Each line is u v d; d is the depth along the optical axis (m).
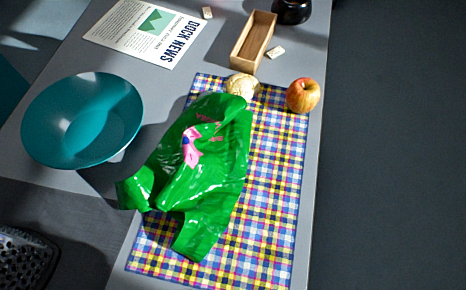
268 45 0.861
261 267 0.568
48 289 0.547
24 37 1.940
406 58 1.863
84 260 0.572
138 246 0.585
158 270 0.564
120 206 0.607
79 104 0.726
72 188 0.645
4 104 0.885
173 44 0.856
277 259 0.575
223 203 0.600
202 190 0.622
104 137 0.700
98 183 0.651
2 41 1.921
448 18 2.050
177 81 0.793
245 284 0.553
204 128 0.624
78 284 0.552
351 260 1.280
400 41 1.937
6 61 0.880
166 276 0.559
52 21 2.017
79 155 0.677
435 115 1.652
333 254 1.291
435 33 1.976
